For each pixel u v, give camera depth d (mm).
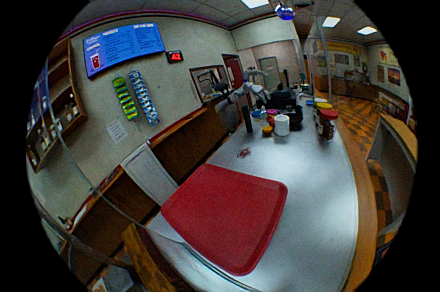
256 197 369
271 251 206
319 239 164
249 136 762
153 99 1337
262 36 2122
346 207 179
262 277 143
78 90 421
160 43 1078
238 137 796
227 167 576
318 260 111
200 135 2144
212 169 565
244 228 286
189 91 1811
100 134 811
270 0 833
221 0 939
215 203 400
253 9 1333
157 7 652
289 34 1659
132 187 1183
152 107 1272
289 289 77
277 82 4286
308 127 624
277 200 328
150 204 1400
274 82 4370
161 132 1510
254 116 981
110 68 703
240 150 662
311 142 506
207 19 1647
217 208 379
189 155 1984
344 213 170
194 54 1705
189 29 1419
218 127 2565
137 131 1228
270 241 234
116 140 999
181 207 419
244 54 3242
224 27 2186
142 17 638
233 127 1144
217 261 204
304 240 188
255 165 525
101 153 837
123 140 1080
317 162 392
